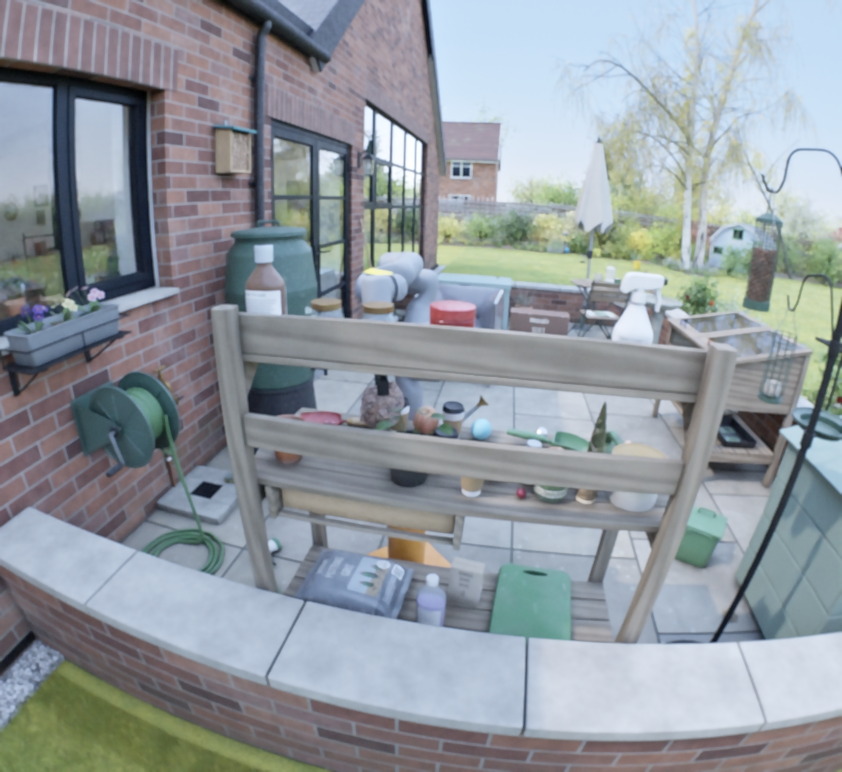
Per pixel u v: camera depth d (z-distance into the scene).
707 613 1.562
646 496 0.980
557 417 3.364
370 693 0.901
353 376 4.048
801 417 1.099
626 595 1.714
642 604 0.970
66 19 1.195
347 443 0.984
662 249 16.252
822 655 0.836
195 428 2.490
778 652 0.890
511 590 1.398
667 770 0.855
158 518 2.088
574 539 2.077
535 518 0.997
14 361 1.313
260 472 1.136
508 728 0.824
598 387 0.872
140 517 2.033
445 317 0.920
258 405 2.603
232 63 2.336
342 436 0.980
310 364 0.978
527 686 0.920
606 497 1.061
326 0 3.515
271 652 0.988
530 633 1.227
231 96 2.404
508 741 0.883
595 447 0.995
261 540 1.140
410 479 1.092
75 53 1.297
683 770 0.849
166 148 1.969
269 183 3.029
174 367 2.269
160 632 0.992
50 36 1.156
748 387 2.241
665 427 3.194
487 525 2.193
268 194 3.039
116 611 1.027
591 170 5.142
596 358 0.854
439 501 1.054
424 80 7.934
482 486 1.114
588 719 0.819
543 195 20.668
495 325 3.708
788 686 0.783
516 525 2.190
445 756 0.954
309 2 3.550
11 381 1.299
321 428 0.984
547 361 0.876
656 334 4.431
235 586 1.185
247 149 2.527
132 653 1.101
